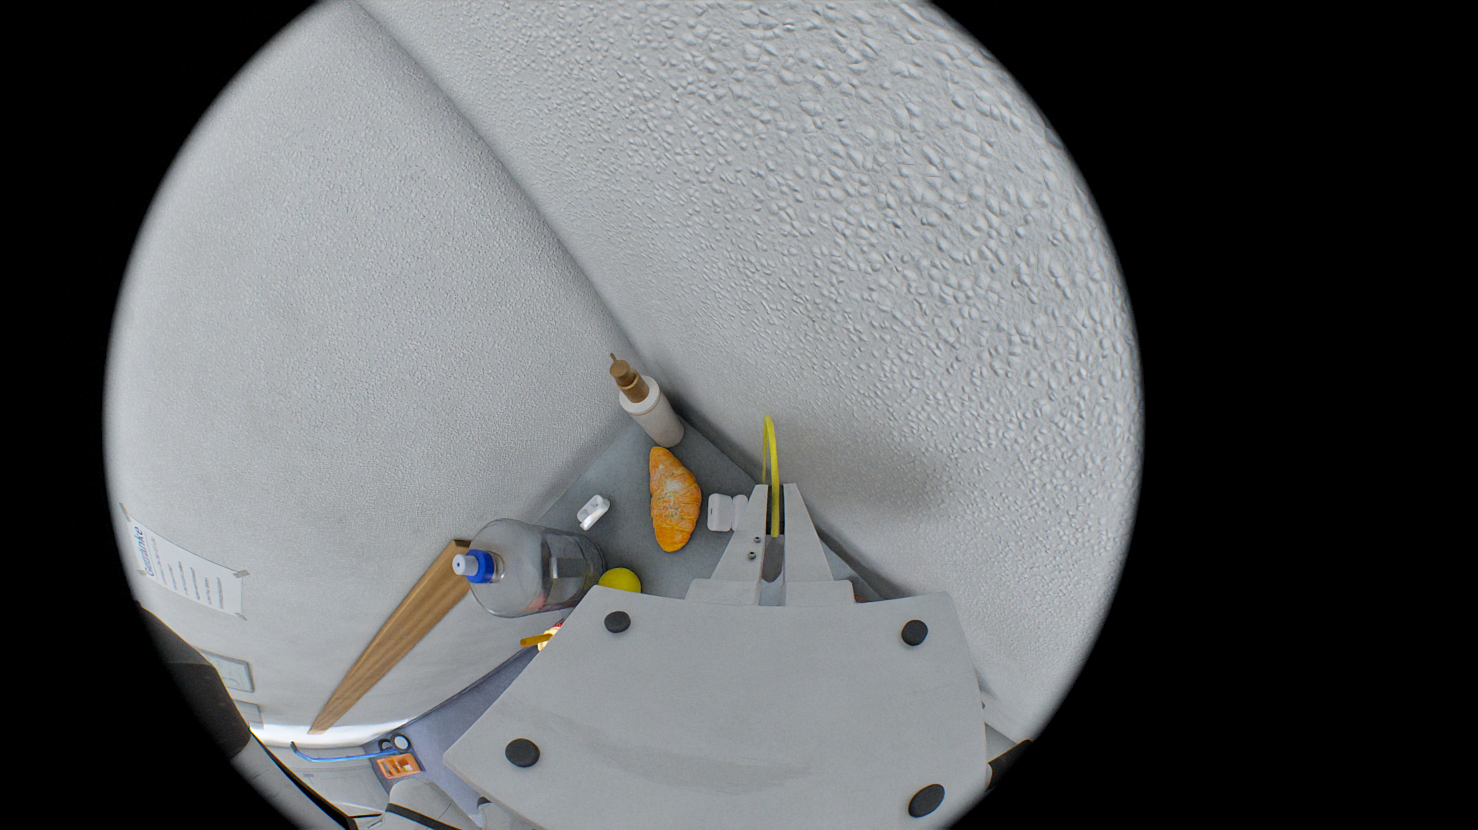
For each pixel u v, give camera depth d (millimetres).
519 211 267
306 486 256
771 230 104
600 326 435
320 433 247
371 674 551
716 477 470
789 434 266
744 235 120
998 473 66
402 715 1071
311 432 238
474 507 489
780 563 143
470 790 909
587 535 517
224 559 156
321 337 203
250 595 205
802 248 99
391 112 120
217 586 137
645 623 62
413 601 494
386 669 587
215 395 120
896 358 97
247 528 192
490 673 1255
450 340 309
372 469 322
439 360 313
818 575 72
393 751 1016
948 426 88
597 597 73
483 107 139
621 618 62
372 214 176
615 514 513
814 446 238
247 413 163
